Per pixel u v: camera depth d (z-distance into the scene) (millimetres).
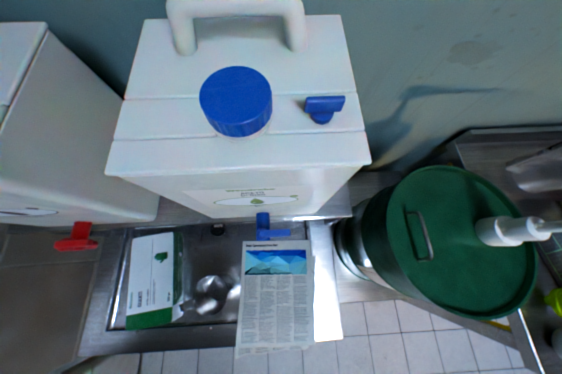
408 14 304
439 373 1153
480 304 374
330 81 205
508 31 338
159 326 571
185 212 433
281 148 179
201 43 221
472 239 412
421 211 431
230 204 301
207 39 224
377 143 695
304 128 186
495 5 298
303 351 1180
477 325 622
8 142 195
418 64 392
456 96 485
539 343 477
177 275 583
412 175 458
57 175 237
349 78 207
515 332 508
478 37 345
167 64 211
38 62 223
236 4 172
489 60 391
